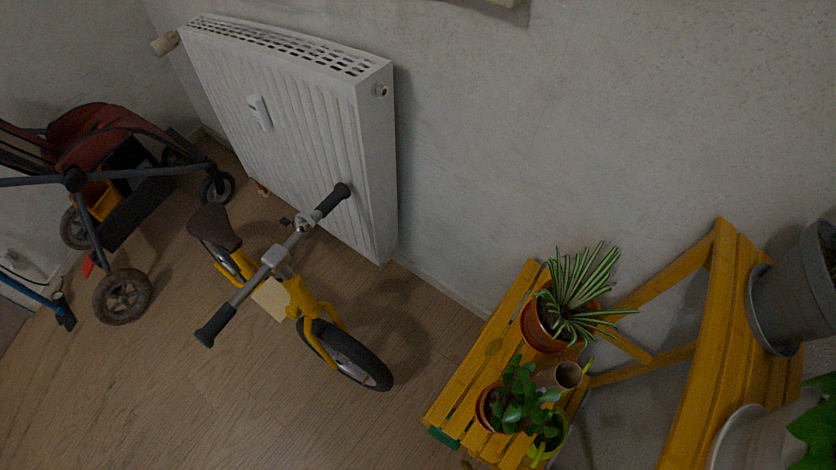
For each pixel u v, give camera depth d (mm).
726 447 175
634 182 403
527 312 583
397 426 908
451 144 591
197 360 982
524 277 619
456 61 446
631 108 333
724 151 278
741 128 245
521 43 364
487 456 471
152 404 897
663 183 370
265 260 563
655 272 483
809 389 122
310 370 983
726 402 207
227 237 757
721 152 282
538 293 427
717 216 337
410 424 911
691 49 233
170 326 1034
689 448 193
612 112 354
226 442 862
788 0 123
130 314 994
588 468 612
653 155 354
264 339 1026
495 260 786
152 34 977
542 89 397
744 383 217
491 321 580
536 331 506
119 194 907
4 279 710
